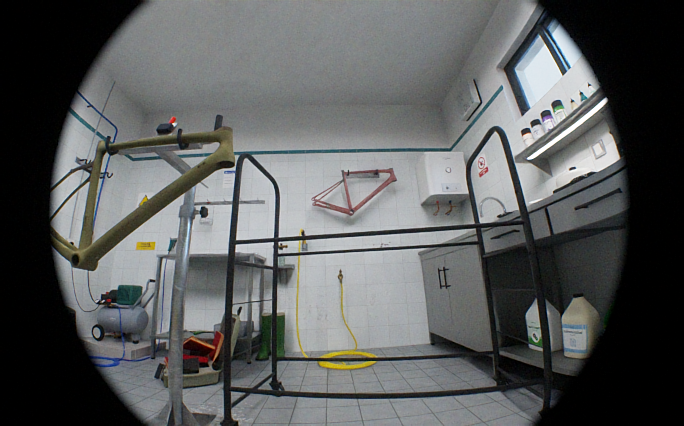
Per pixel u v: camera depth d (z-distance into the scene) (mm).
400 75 2694
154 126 2971
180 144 853
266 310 2399
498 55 1965
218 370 1457
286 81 2719
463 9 1926
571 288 1373
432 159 2532
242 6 1860
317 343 2329
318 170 2848
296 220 2670
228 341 940
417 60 2493
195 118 3015
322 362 1880
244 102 2996
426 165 2535
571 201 856
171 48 2151
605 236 1141
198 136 861
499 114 2038
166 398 1150
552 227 954
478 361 1666
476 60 2301
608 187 689
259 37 2165
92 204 788
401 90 2920
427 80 2766
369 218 2703
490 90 2140
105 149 849
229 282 1004
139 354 1863
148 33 1938
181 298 1039
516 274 1497
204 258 2232
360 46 2324
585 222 794
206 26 1992
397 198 2781
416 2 1891
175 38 2054
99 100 2215
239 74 2570
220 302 2402
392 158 2925
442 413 1007
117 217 2558
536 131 1464
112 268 2440
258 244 2582
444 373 1512
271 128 2999
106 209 2396
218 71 2501
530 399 969
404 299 2472
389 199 2775
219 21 1964
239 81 2665
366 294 2475
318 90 2879
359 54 2416
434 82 2795
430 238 2662
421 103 3147
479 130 2359
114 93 2433
